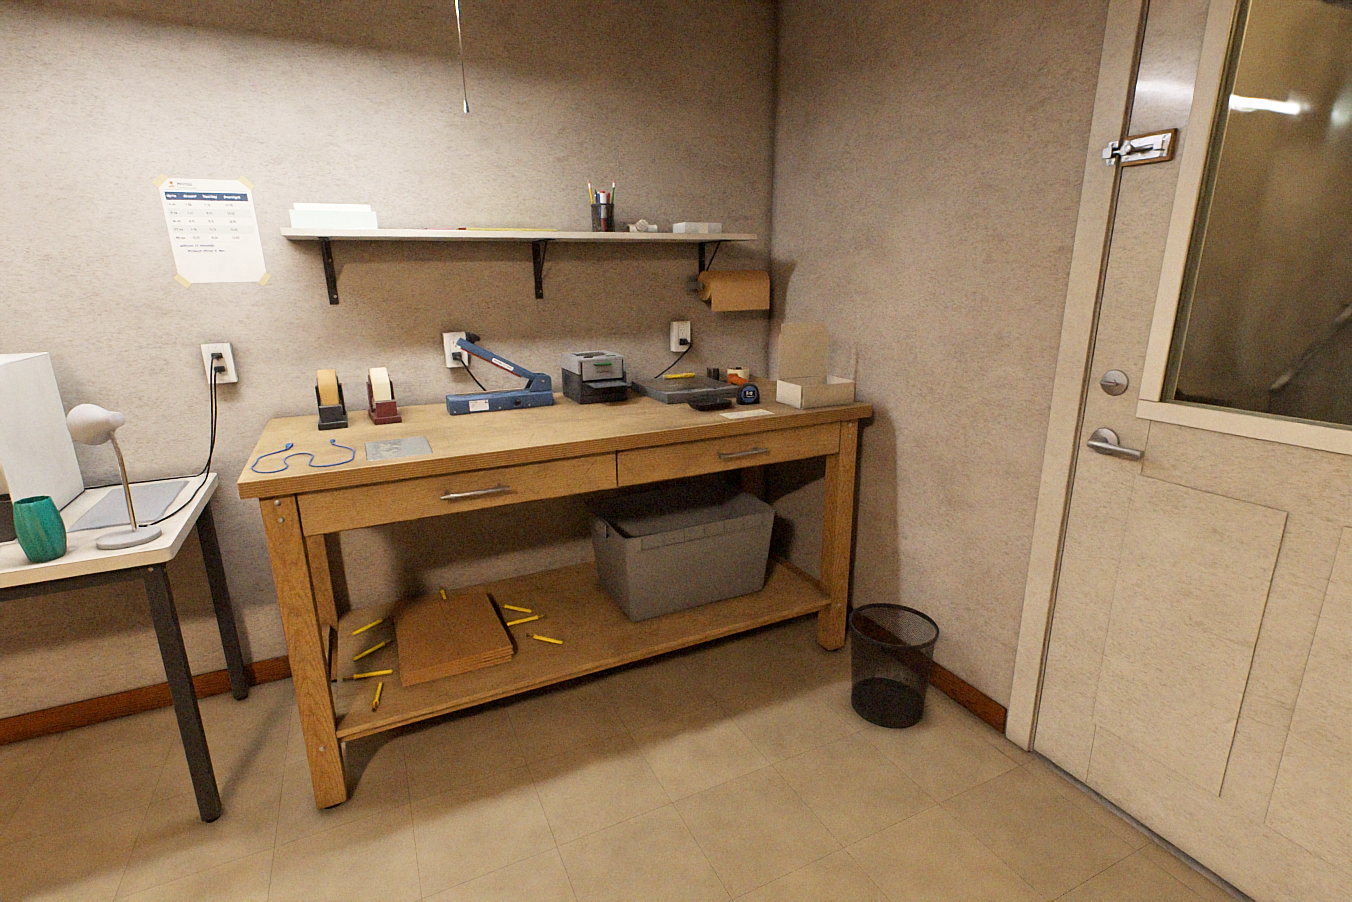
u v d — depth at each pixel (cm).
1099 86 148.4
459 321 225.5
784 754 188.4
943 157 189.4
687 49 237.2
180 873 154.3
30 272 176.7
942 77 186.5
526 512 251.9
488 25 208.8
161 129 181.2
